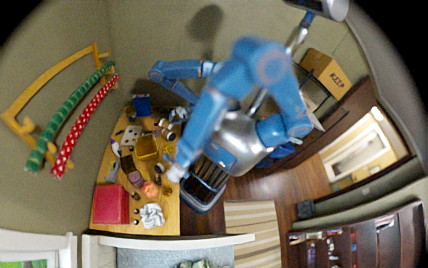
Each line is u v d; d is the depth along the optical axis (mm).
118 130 809
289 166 2073
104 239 527
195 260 785
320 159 2711
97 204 478
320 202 1529
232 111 482
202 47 544
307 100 591
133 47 471
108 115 695
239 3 224
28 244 129
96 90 475
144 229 604
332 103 742
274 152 1336
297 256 1359
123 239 556
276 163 1904
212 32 438
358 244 532
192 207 1342
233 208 1553
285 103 231
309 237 1119
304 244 1324
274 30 345
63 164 288
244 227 1479
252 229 1487
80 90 287
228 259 825
